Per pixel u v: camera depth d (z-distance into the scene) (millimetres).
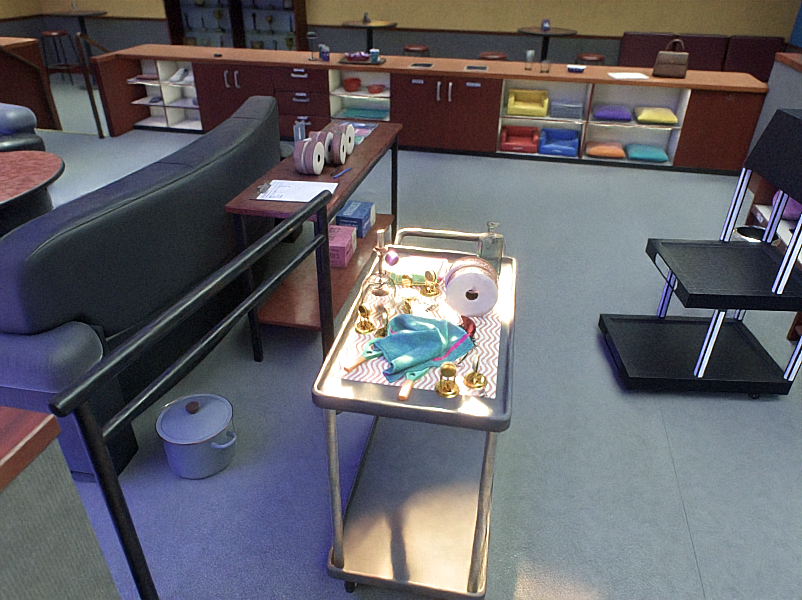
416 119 5191
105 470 1163
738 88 4516
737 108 4608
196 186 2135
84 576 1080
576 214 4131
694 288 2201
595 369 2609
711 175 4881
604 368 2616
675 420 2332
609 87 5034
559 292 3191
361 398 1254
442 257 1874
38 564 962
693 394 2470
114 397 1975
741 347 2592
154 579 1724
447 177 4765
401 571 1605
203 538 1845
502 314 1589
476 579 1521
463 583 1577
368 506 1790
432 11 8353
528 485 2041
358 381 1337
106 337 1968
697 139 4785
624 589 1713
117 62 5545
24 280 1660
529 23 8158
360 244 3171
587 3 7883
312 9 8699
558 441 2225
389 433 2060
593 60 7473
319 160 2525
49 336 1759
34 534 945
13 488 892
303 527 1884
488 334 1504
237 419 2309
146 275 2014
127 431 2070
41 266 1674
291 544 1830
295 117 5430
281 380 2519
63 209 1789
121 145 5419
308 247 1870
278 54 5564
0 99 5919
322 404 1273
